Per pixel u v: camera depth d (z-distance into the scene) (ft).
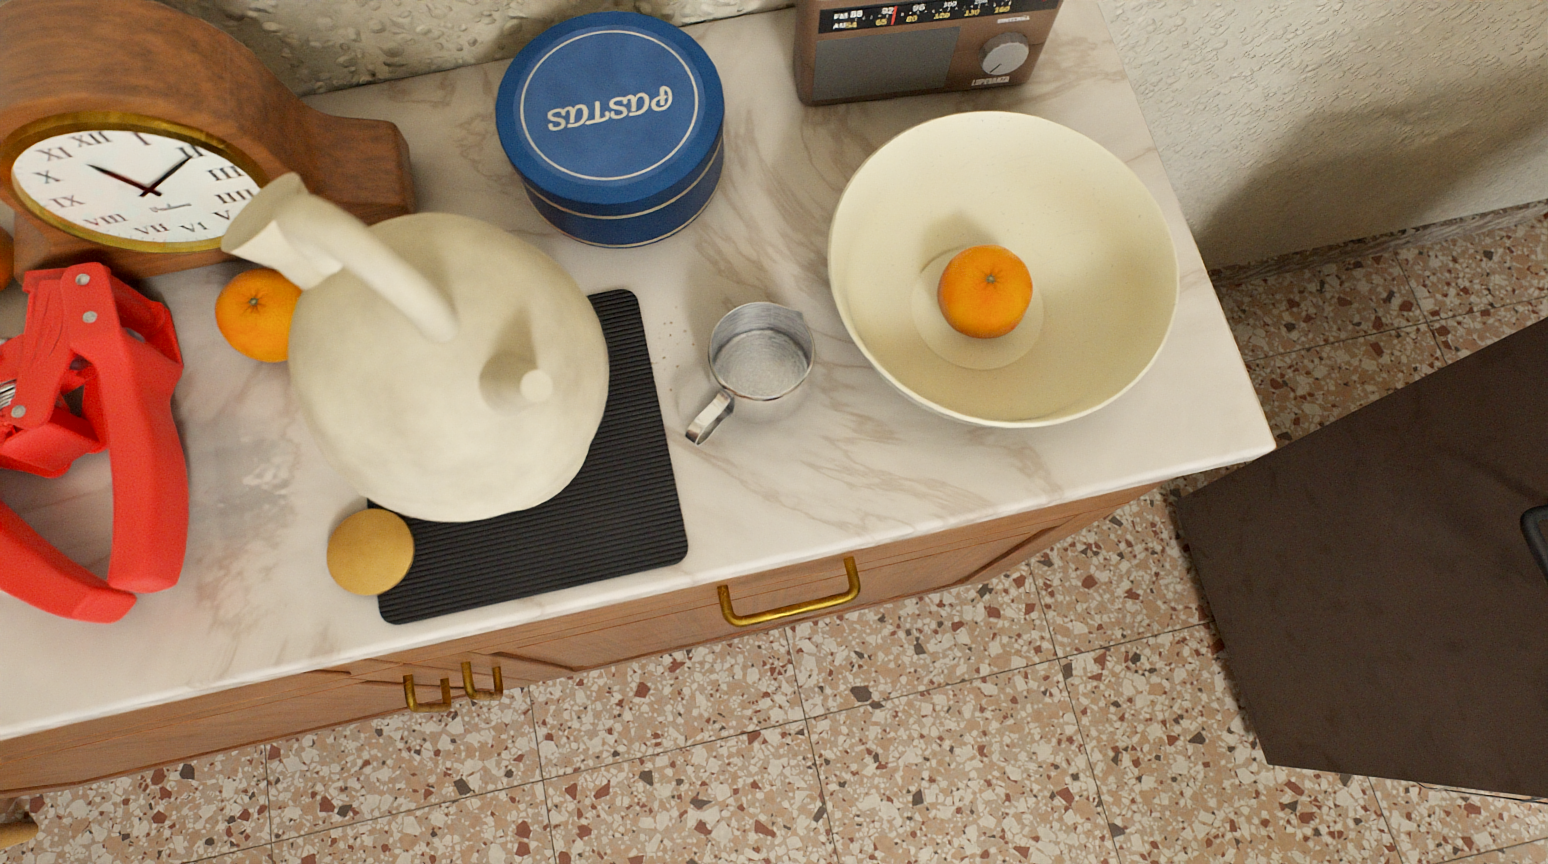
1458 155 4.127
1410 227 4.891
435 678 2.919
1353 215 4.536
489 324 1.338
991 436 1.963
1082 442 1.961
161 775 4.283
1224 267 4.818
